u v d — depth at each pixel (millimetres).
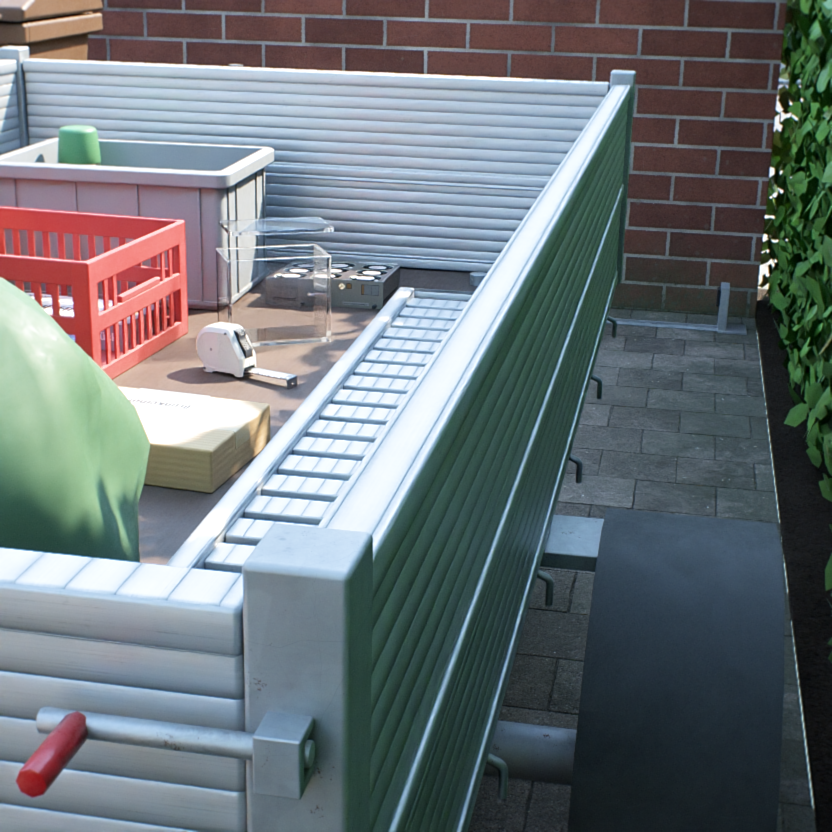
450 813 876
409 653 679
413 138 2480
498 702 1076
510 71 4182
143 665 533
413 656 691
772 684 1282
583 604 2414
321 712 515
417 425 707
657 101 4127
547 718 2058
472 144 2463
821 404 2757
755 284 4237
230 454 1554
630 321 4181
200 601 518
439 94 2448
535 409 1207
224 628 517
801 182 3688
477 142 2461
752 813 1243
